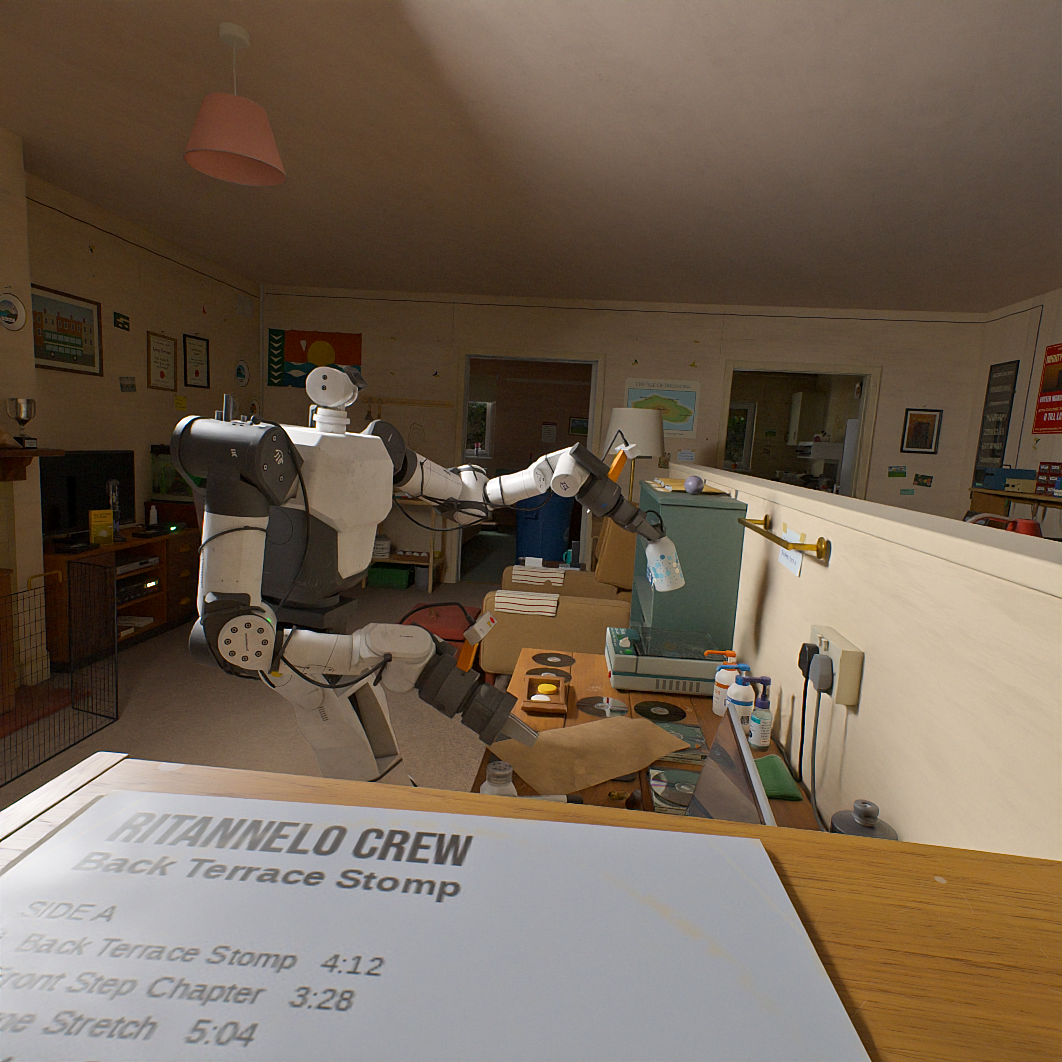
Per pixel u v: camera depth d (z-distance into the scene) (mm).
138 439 4494
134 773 356
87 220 3954
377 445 1289
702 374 5690
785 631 1444
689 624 1936
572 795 1114
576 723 1442
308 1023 210
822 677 1065
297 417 6066
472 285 5436
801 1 1837
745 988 234
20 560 3228
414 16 1995
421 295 5826
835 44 2016
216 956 234
